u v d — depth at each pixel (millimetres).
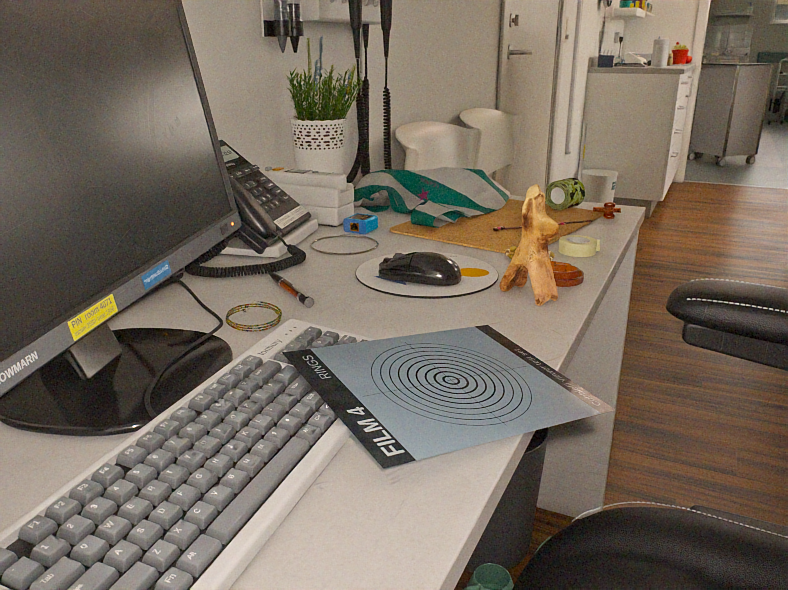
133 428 542
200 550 388
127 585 360
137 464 464
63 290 503
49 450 526
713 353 2393
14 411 559
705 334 714
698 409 2024
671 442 1855
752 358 700
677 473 1721
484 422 546
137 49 651
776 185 5279
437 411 552
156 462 460
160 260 637
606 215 1239
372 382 581
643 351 2409
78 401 569
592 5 3986
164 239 654
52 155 510
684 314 694
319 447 498
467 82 2259
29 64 498
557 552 700
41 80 509
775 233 3925
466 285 878
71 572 366
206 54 1117
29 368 455
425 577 400
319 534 435
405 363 622
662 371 2261
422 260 876
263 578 399
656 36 5159
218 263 979
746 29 9667
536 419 562
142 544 394
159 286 862
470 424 540
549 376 639
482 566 1275
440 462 510
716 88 6057
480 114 2323
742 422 1954
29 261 472
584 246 1001
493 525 1341
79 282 522
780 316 653
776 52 9582
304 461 481
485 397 584
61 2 545
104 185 570
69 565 369
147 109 654
